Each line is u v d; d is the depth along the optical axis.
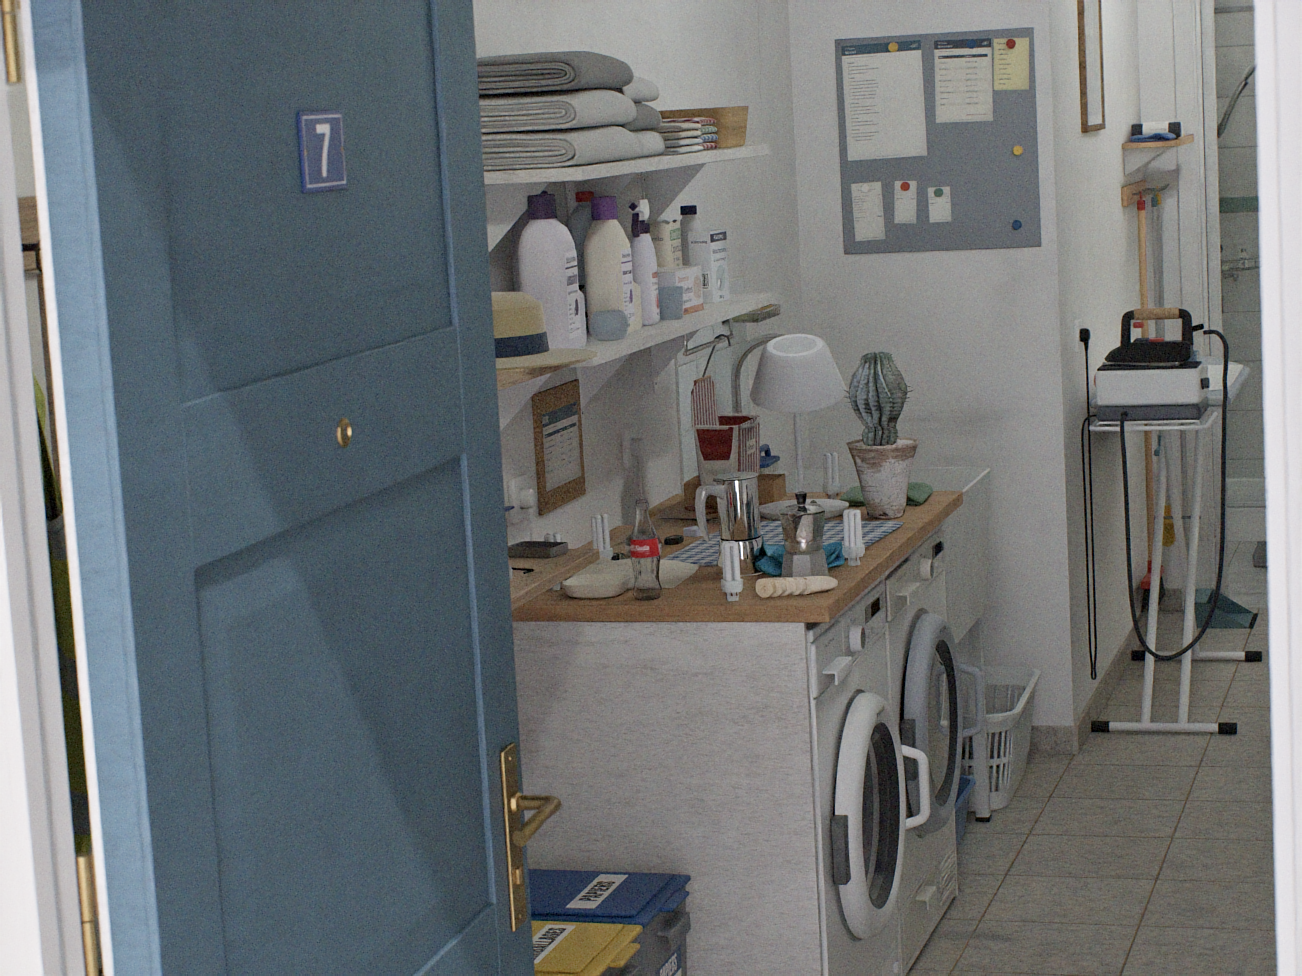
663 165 5.043
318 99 2.357
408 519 2.563
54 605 3.057
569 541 5.271
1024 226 6.927
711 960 4.729
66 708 3.073
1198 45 8.664
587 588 4.738
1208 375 7.694
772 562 4.902
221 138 2.156
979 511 6.246
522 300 4.311
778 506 5.589
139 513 1.996
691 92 6.139
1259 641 8.366
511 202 4.747
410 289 2.577
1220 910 5.703
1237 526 10.167
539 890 4.524
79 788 3.091
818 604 4.581
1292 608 1.644
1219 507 8.948
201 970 2.087
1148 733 7.275
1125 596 8.181
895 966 5.224
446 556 2.661
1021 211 6.924
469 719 2.732
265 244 2.238
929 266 7.020
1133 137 8.225
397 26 2.553
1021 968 5.401
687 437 6.042
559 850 4.781
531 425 5.067
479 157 2.776
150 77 2.027
